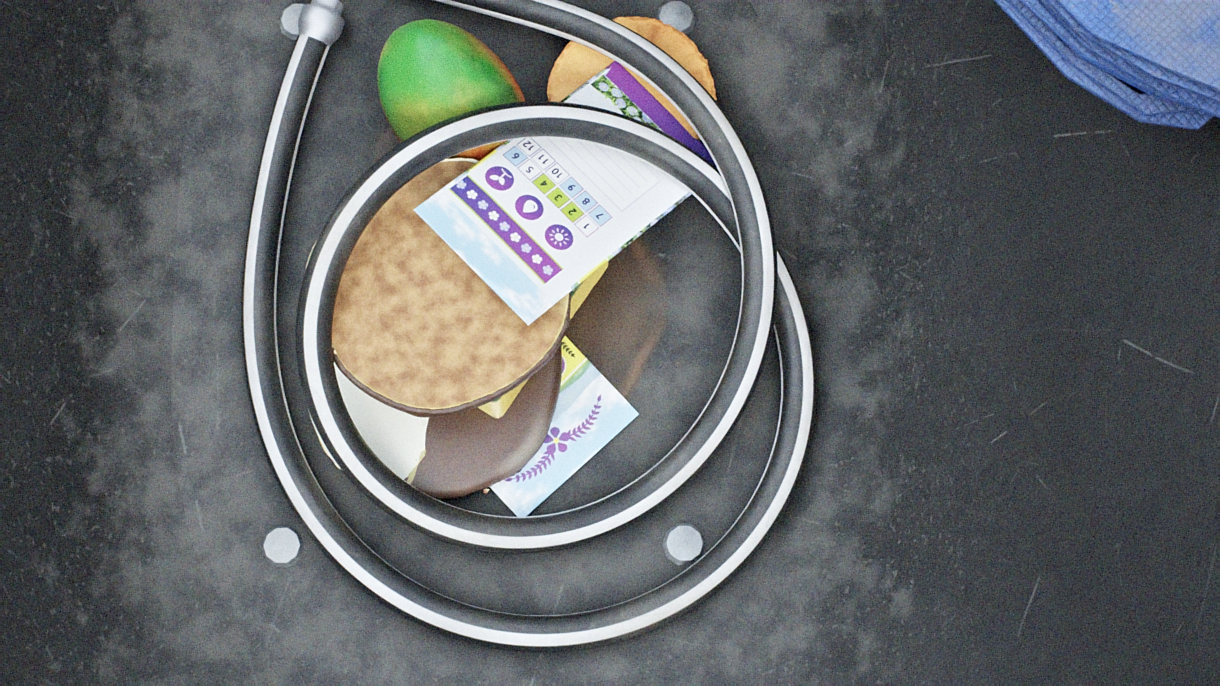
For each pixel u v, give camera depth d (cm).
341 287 116.2
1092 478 103.0
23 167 116.6
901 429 117.0
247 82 125.1
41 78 118.4
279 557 118.0
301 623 117.4
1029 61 110.9
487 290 116.3
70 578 114.8
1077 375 105.0
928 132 117.9
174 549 118.1
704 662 116.8
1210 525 94.9
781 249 122.8
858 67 123.6
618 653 117.1
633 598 116.9
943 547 112.1
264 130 124.4
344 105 124.8
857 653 114.9
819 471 119.1
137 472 118.7
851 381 119.8
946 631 110.3
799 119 124.4
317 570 118.2
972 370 112.4
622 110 122.0
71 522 115.9
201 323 121.6
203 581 117.9
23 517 113.0
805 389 118.9
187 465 119.6
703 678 116.4
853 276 121.1
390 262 116.7
